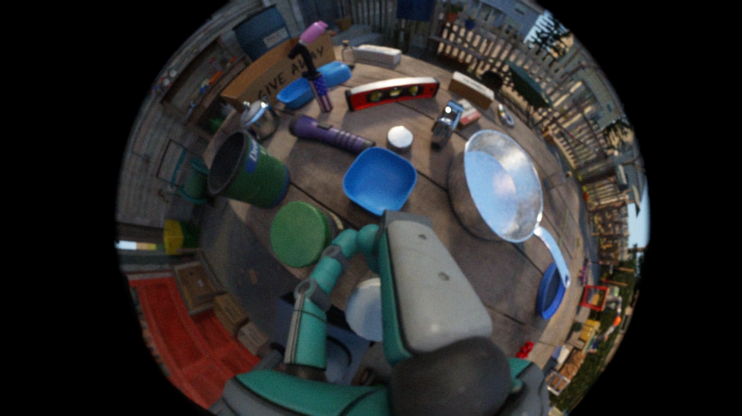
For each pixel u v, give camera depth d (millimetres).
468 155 264
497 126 284
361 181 256
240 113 300
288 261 137
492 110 292
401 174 253
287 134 279
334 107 285
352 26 1065
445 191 264
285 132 279
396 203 247
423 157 269
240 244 1038
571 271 973
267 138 279
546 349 820
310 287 75
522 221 222
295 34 770
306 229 141
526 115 1240
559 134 1037
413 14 680
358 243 89
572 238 248
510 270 244
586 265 916
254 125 214
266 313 969
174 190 631
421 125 278
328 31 930
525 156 195
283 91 255
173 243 592
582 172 1004
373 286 135
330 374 224
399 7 604
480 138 215
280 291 998
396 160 234
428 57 1334
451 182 239
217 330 702
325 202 260
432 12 527
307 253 138
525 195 228
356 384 888
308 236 140
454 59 1167
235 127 292
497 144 224
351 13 804
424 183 263
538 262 244
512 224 247
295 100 248
